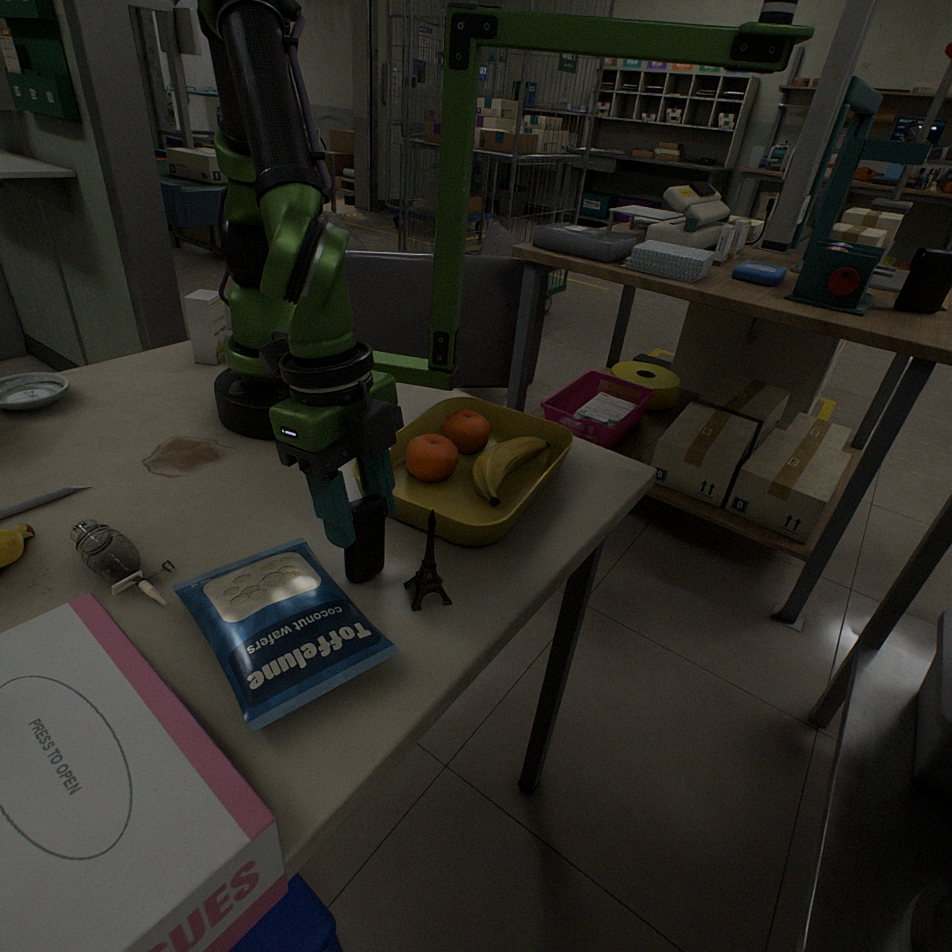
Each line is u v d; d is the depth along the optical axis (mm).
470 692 1320
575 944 935
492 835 1063
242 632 438
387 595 532
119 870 262
